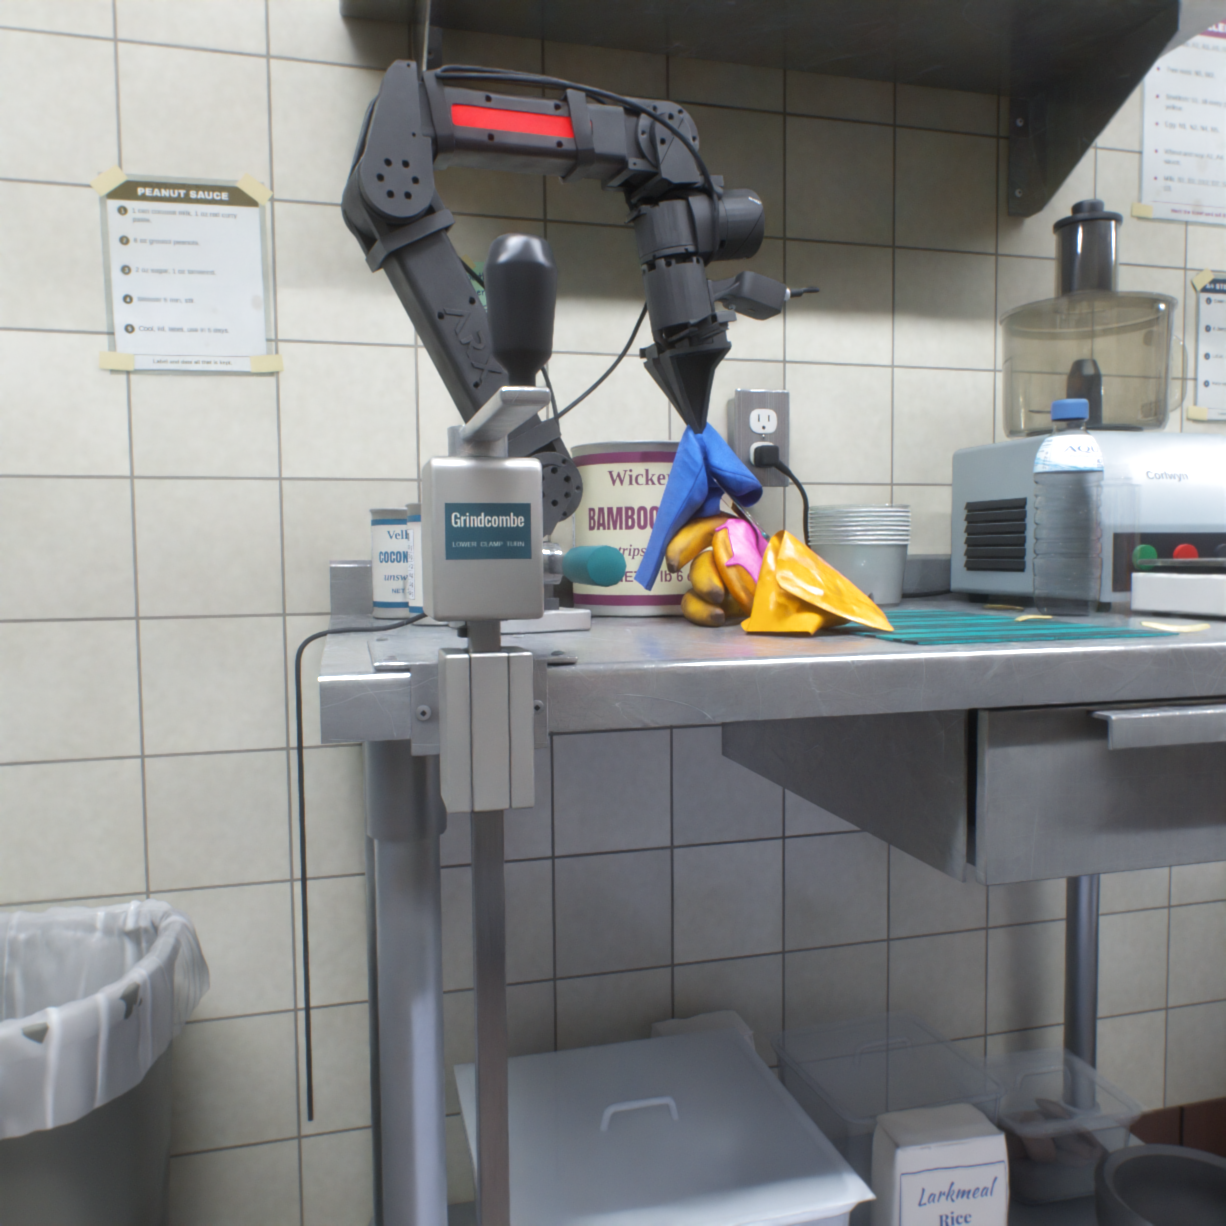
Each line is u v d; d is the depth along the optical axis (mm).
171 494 1100
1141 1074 1478
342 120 1123
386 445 1155
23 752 1077
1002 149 1334
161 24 1071
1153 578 986
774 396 1218
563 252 1194
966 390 1341
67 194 1058
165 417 1094
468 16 1116
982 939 1396
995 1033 1410
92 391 1075
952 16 1125
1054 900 1422
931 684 679
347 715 582
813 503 1294
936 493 1338
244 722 1133
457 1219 1150
